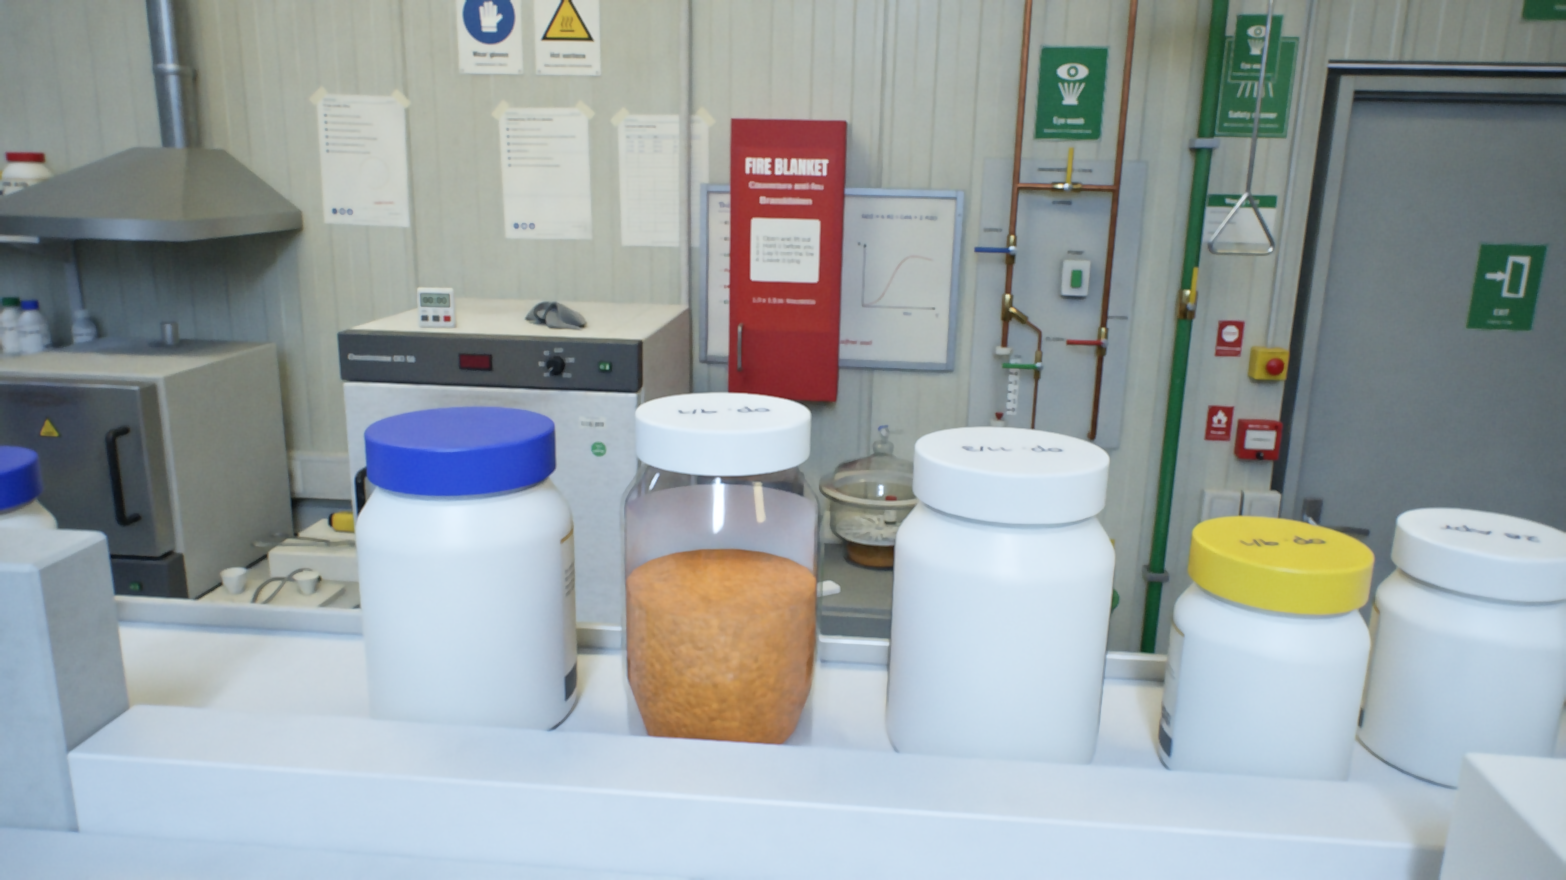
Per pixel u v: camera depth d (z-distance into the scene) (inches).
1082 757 17.30
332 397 108.55
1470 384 101.23
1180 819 14.35
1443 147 96.48
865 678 20.71
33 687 15.07
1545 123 95.32
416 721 17.48
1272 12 84.84
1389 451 103.35
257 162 103.43
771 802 14.56
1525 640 16.56
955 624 16.48
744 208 95.79
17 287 108.52
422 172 102.34
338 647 21.49
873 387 103.71
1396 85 93.49
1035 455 16.94
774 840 14.68
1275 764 16.31
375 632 17.51
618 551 81.73
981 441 17.73
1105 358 100.90
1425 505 104.31
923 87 96.76
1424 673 17.28
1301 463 104.33
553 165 101.12
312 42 100.28
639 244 102.23
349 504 111.22
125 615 22.39
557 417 79.57
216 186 95.58
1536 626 16.63
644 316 90.85
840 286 98.00
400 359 79.50
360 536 17.39
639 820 14.78
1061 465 16.40
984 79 96.17
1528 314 99.27
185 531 90.33
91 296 108.10
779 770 15.29
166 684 19.85
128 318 108.33
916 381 103.22
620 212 101.70
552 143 100.64
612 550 81.75
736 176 95.19
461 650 17.13
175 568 89.23
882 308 101.61
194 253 106.13
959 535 16.50
